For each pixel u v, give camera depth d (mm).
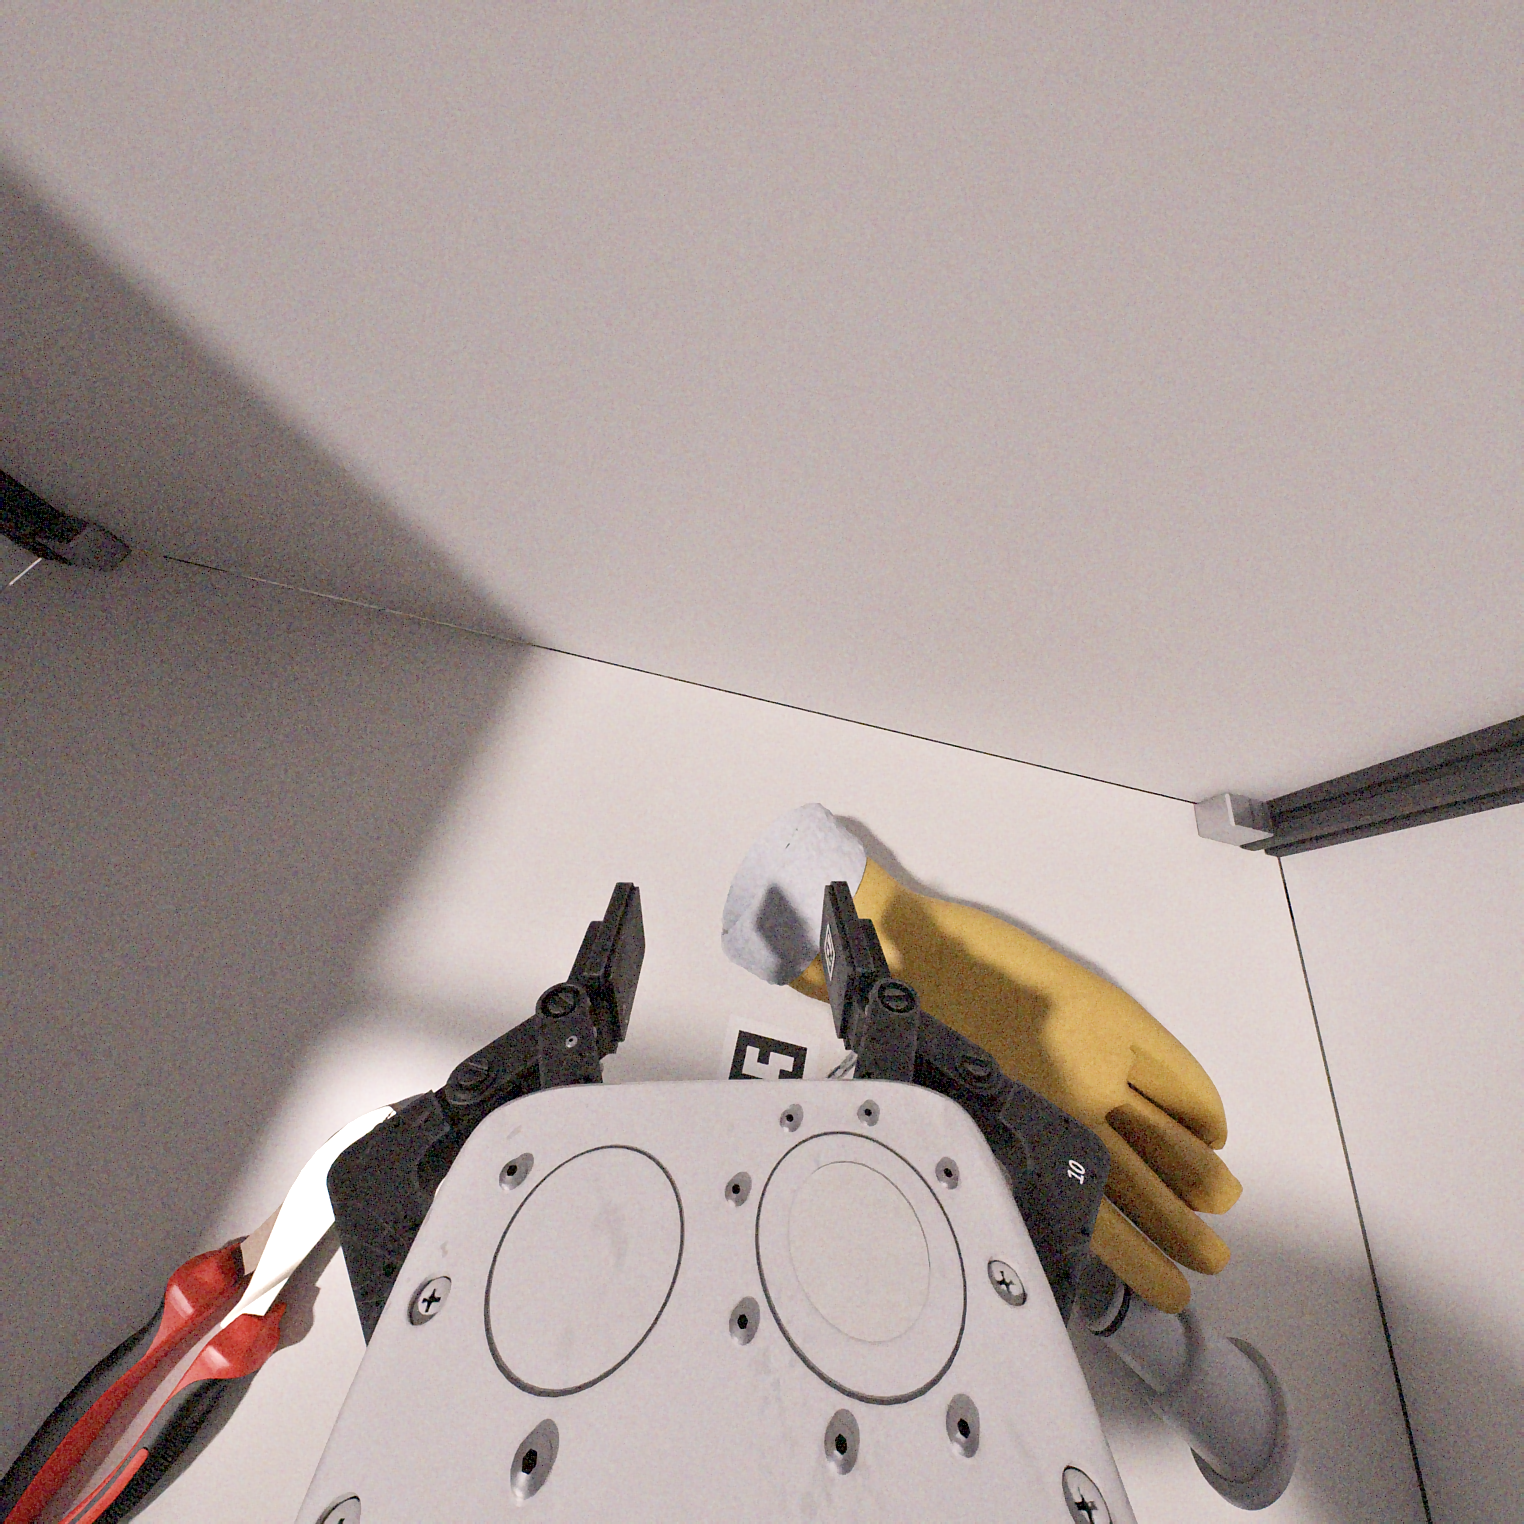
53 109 161
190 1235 235
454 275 177
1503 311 128
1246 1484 194
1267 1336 245
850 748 368
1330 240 125
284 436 260
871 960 129
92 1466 204
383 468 264
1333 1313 251
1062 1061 222
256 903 297
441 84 137
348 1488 53
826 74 120
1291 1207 268
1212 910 335
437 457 249
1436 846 274
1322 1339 246
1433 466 160
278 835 314
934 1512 51
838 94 123
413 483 268
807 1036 287
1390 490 168
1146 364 154
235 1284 222
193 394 250
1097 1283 246
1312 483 172
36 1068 257
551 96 134
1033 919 324
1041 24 108
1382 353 140
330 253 180
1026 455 185
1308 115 110
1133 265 136
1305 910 330
